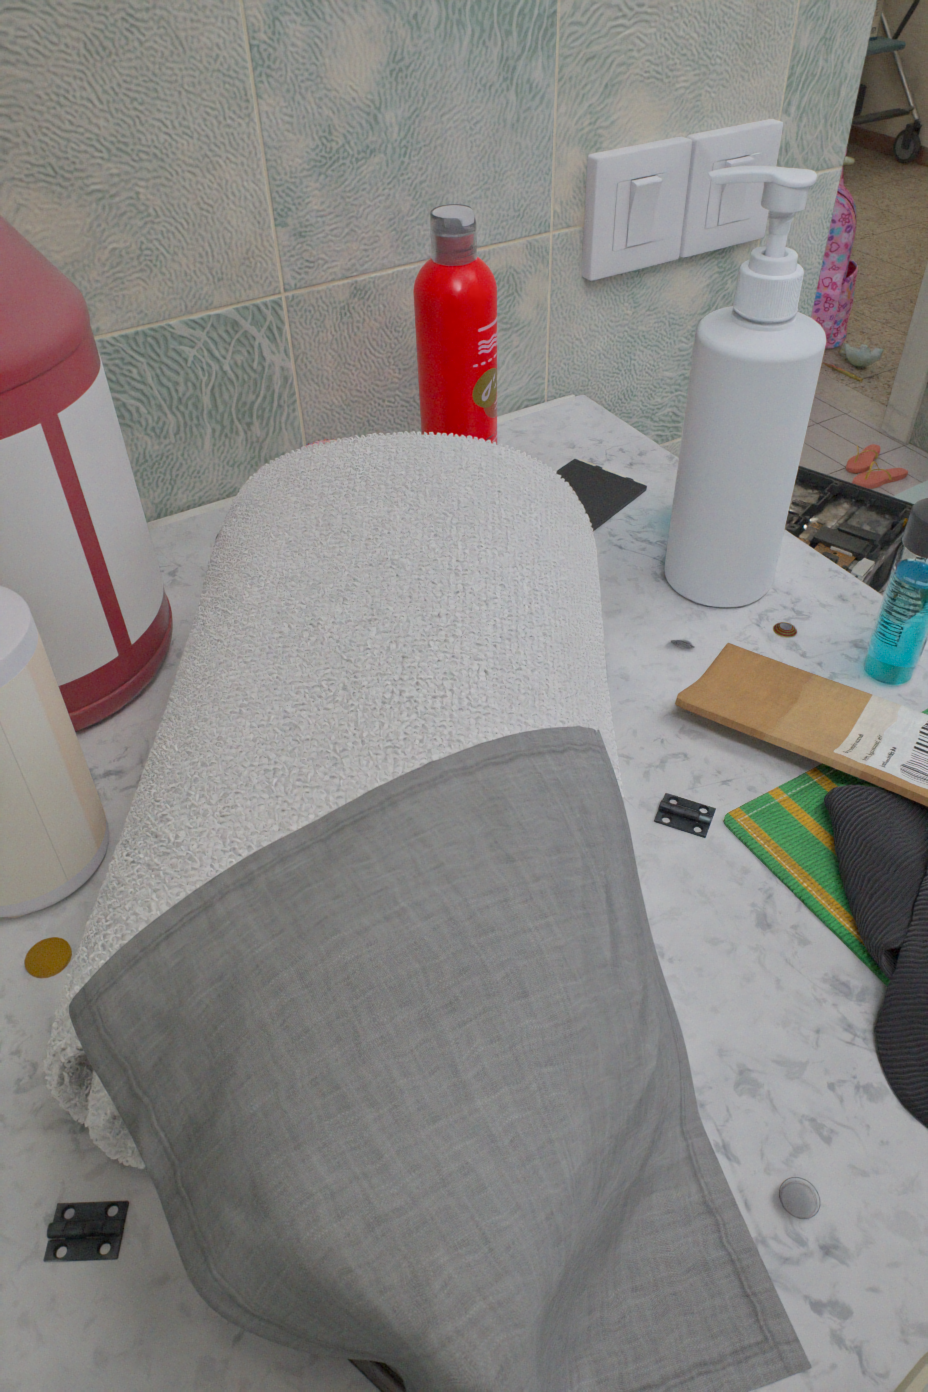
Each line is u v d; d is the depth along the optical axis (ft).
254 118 1.871
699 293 2.680
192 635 1.506
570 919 1.058
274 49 1.820
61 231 1.816
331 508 1.556
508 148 2.163
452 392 2.091
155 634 1.795
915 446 8.232
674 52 2.230
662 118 2.312
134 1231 1.157
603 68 2.166
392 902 0.995
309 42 1.842
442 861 1.039
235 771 1.193
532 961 0.995
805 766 1.669
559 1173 0.895
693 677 1.836
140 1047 0.978
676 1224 1.147
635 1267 1.110
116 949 1.067
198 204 1.909
